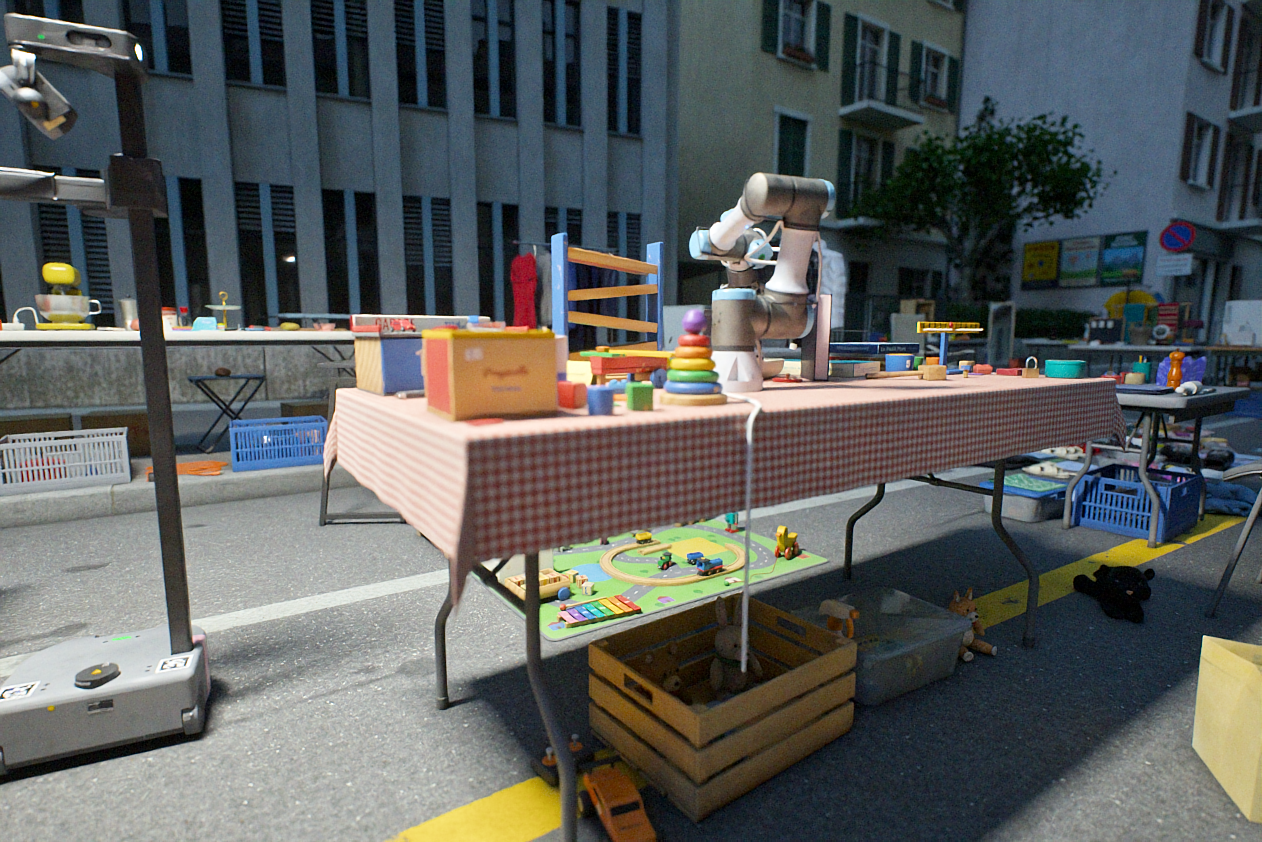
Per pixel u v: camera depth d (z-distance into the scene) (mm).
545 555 2281
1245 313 7091
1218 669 1287
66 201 1288
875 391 1344
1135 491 3025
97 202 1305
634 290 1627
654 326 1673
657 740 1220
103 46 1197
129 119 1283
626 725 1425
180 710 1364
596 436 853
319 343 3572
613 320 1605
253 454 3507
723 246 1418
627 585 2231
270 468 3554
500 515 788
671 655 1528
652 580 2246
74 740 1291
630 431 883
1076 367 1729
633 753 1286
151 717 1343
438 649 1483
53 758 1281
